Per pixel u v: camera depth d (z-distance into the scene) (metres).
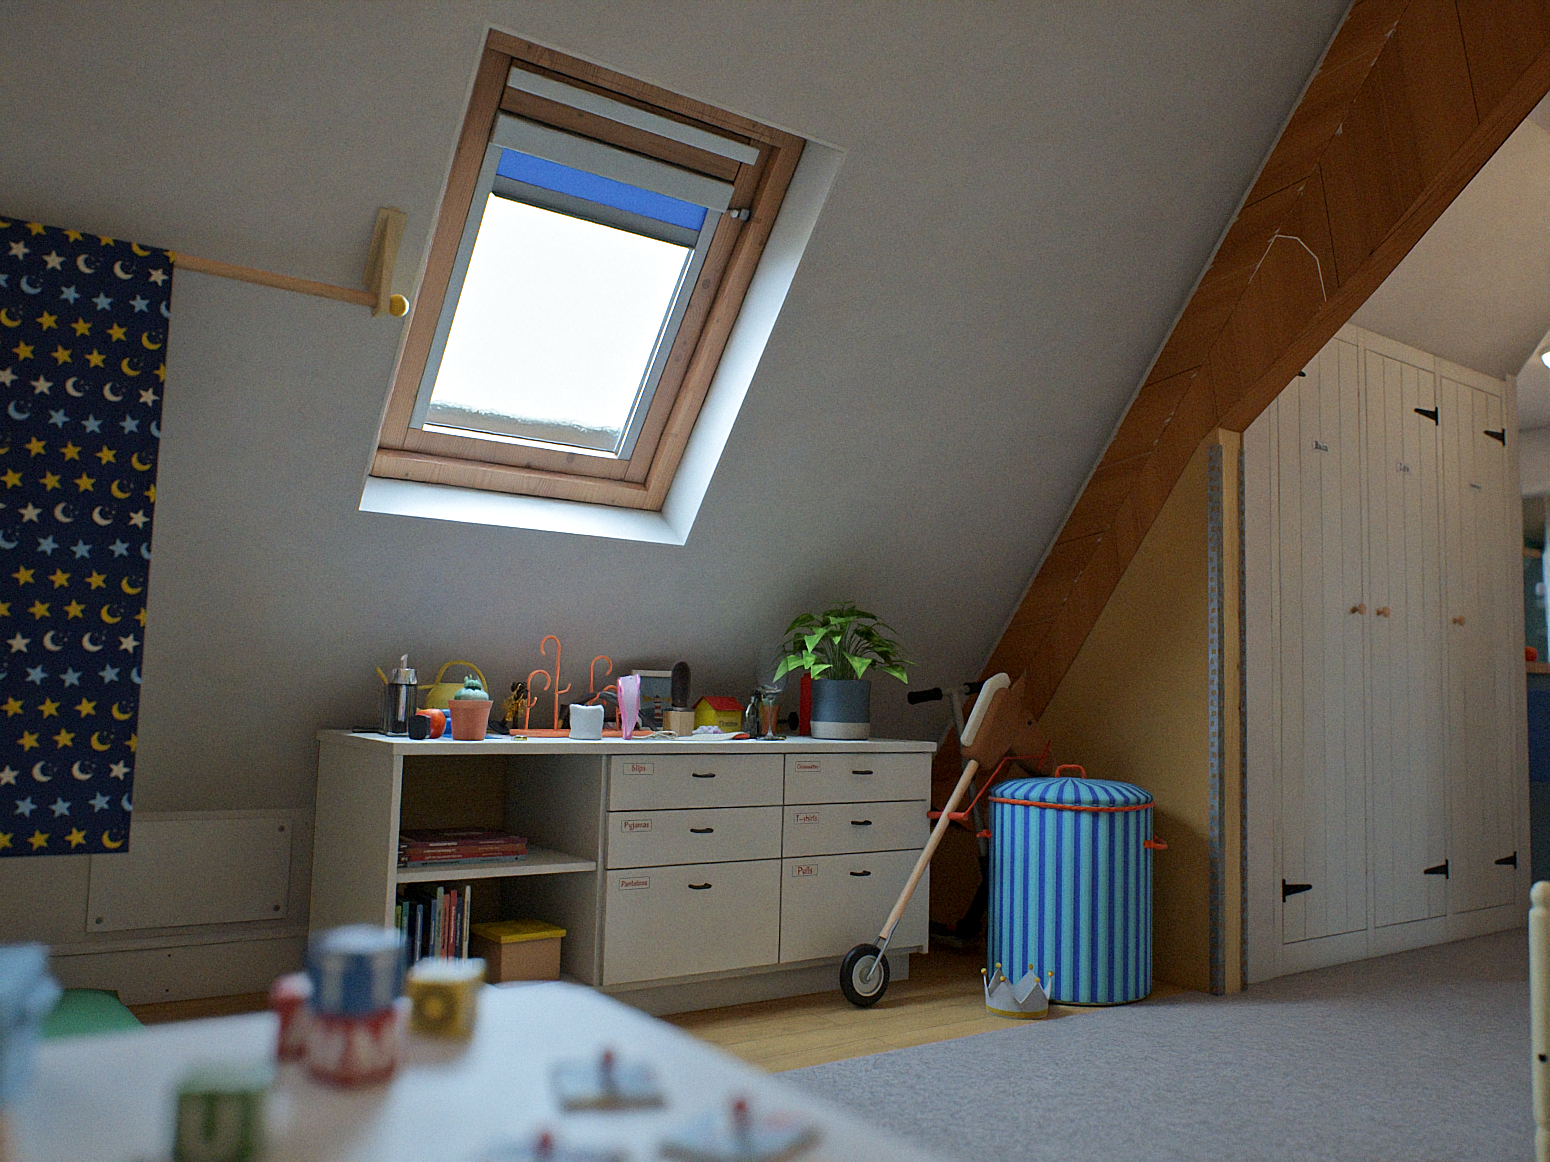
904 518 3.213
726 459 2.832
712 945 2.641
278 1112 0.640
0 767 1.789
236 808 2.771
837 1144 0.621
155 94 1.898
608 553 2.834
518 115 2.369
